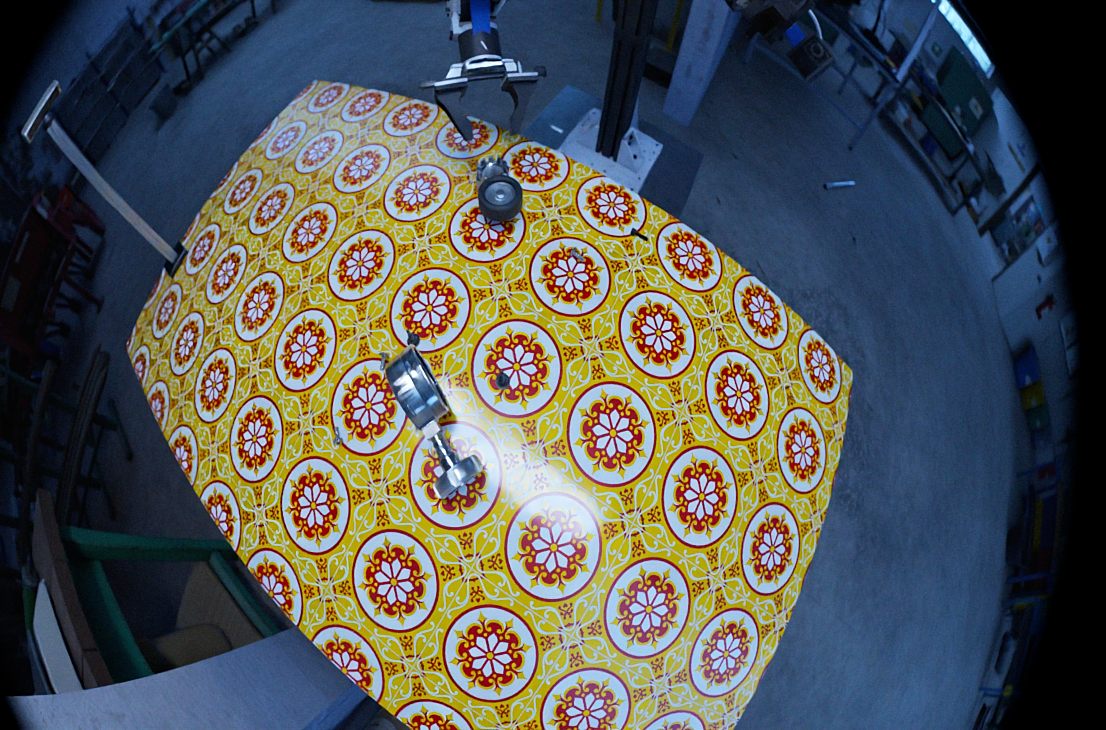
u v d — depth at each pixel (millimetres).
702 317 455
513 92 416
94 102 1584
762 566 378
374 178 524
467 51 368
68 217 910
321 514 407
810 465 403
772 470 405
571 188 506
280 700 373
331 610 380
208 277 500
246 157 574
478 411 432
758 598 368
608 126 723
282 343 461
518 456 420
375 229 498
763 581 373
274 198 531
